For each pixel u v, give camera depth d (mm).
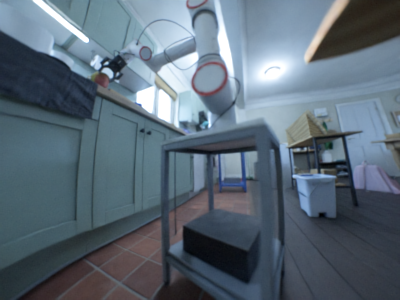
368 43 224
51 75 402
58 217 423
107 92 635
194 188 1726
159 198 1040
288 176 2162
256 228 387
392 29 207
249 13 1488
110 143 686
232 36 1646
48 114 420
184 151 560
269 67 2508
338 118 2939
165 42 1954
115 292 361
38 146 393
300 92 3348
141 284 395
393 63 2272
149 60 680
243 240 326
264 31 1730
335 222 737
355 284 377
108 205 633
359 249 509
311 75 2627
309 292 347
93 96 557
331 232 637
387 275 419
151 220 999
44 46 481
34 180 376
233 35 1630
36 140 389
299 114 3376
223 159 3844
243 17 1532
